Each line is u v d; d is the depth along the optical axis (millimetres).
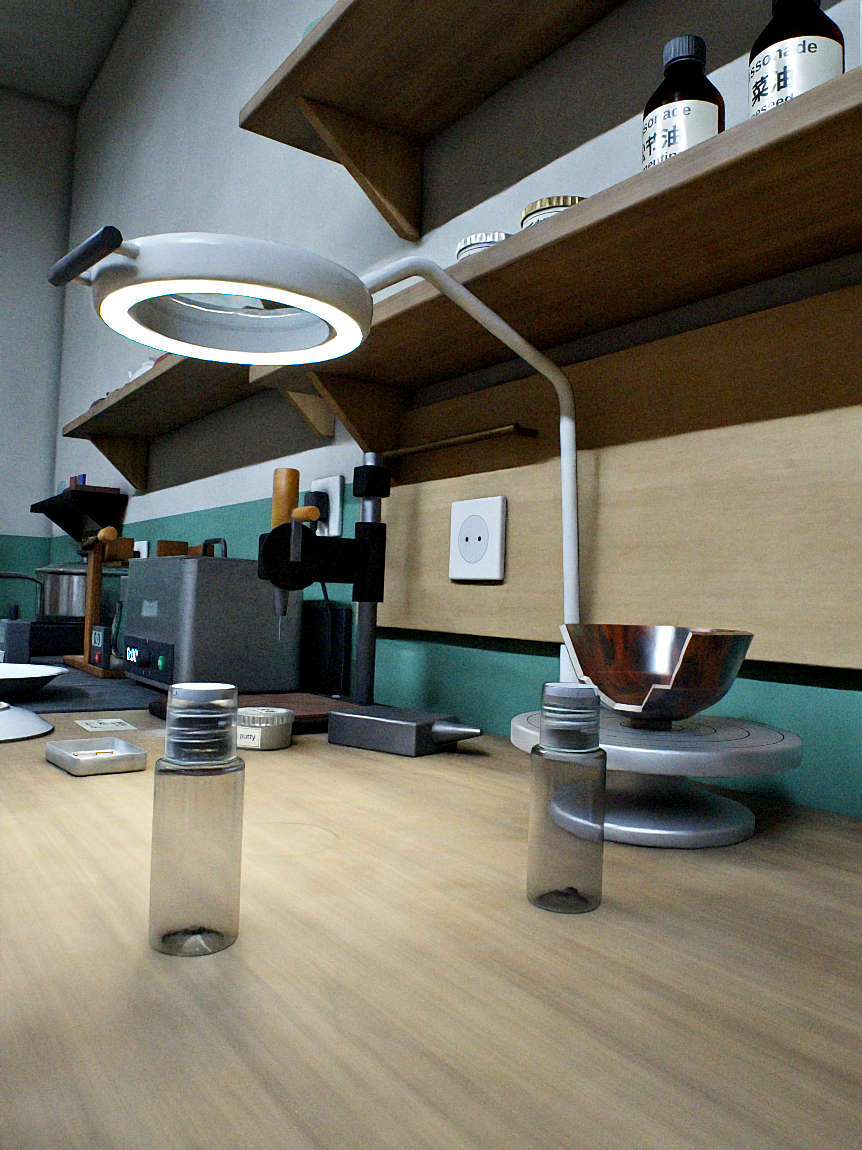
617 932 351
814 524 580
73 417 2579
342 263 1202
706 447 657
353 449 1150
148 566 1130
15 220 2702
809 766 595
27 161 2722
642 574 703
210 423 1602
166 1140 205
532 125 875
